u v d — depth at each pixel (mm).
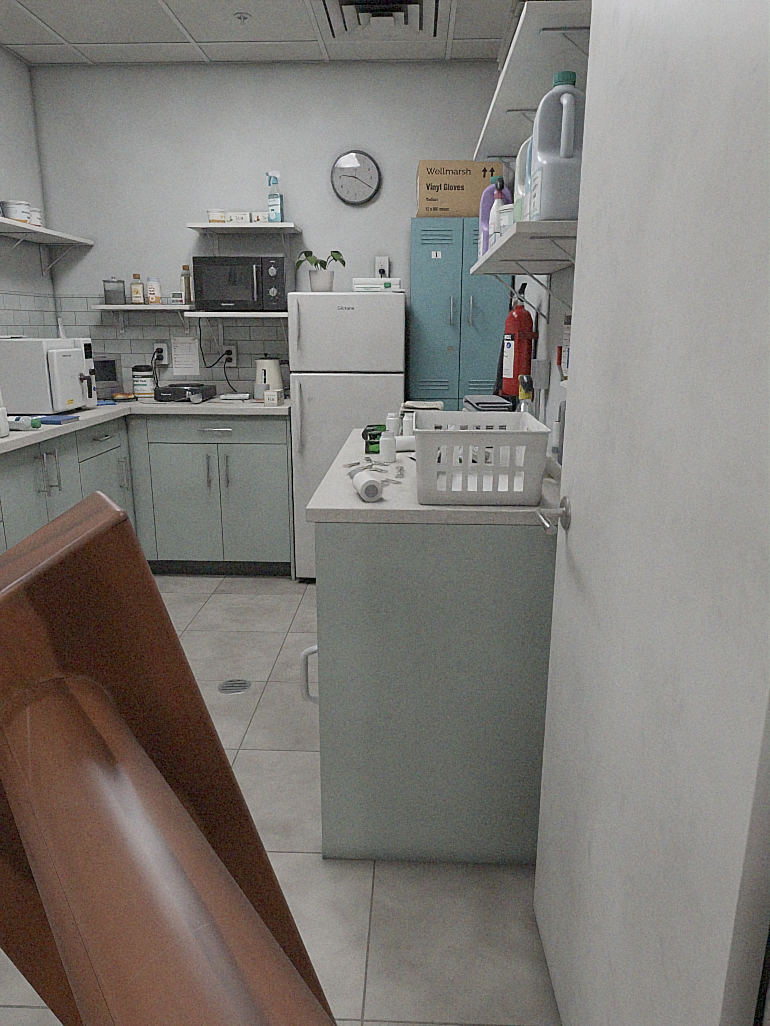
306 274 4003
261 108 3802
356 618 1672
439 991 1474
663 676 885
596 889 1165
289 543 3791
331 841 1827
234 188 3906
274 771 2198
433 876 1781
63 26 3305
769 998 714
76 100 3828
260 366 3888
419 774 1768
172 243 3990
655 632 912
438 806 1789
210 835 270
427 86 3745
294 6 3090
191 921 127
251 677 2784
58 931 142
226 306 3691
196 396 3680
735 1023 733
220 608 3461
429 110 3773
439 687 1707
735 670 701
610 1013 1089
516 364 2878
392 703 1723
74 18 3218
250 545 3802
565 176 1453
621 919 1040
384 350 3455
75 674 217
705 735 767
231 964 119
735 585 702
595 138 1188
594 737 1180
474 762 1754
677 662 842
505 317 3585
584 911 1235
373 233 3935
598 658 1159
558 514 1363
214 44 3512
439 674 1699
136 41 3477
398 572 1639
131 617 221
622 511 1043
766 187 647
